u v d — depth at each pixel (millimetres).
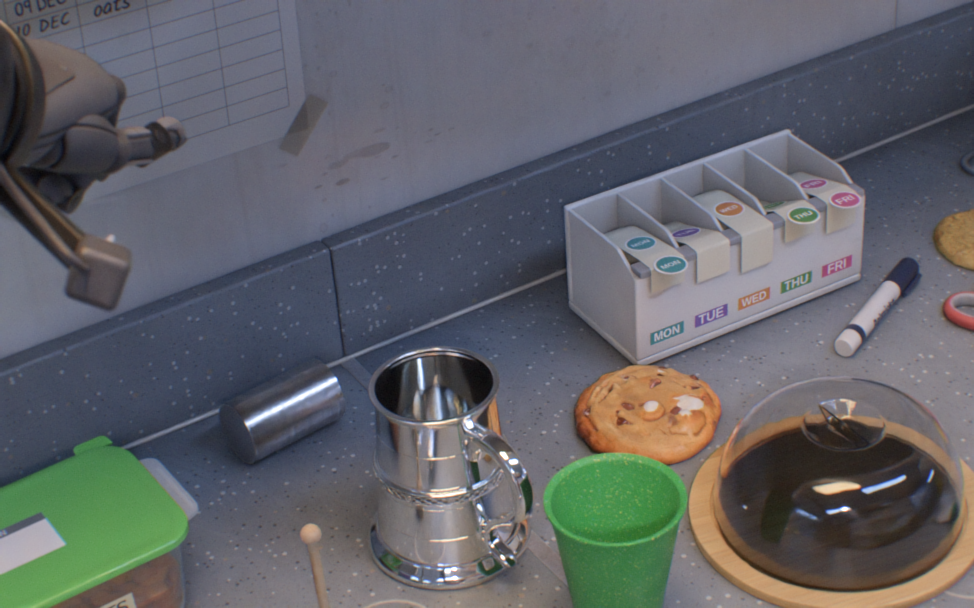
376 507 1218
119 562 1073
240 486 1246
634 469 1080
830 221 1352
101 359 1245
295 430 1260
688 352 1345
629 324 1318
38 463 1254
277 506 1226
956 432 1243
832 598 1102
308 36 1249
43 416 1239
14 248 1196
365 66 1287
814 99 1520
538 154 1413
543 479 1232
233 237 1291
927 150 1578
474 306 1410
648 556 1029
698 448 1240
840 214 1354
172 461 1275
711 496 1197
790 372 1316
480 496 1124
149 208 1241
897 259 1433
